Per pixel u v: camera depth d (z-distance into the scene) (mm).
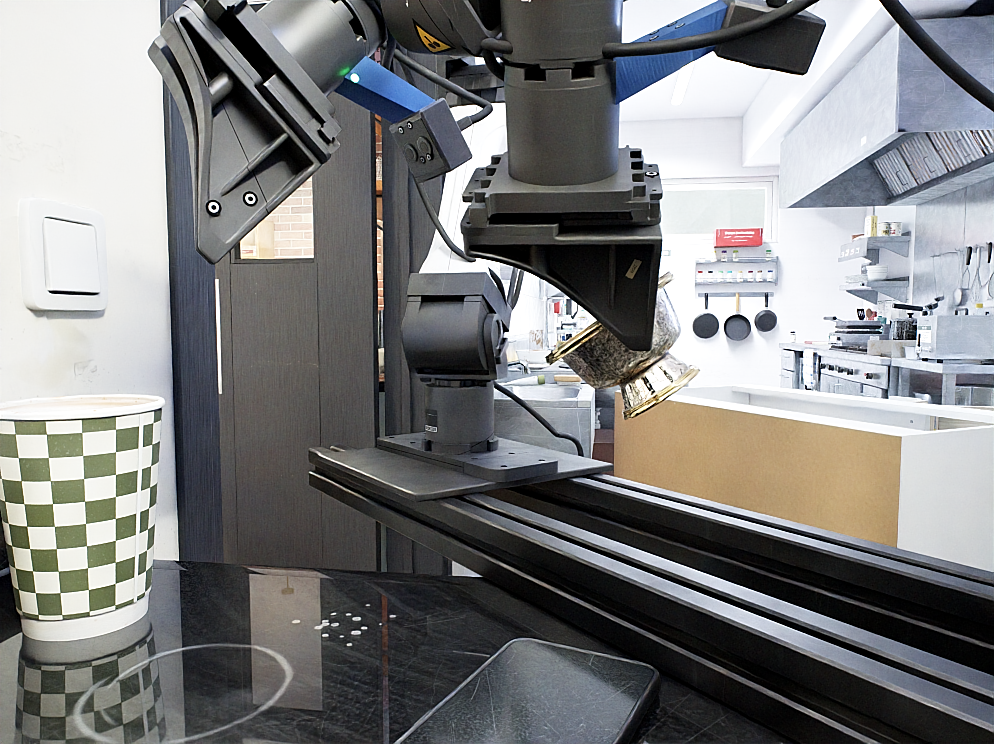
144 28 670
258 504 1928
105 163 620
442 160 466
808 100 4469
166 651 379
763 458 1569
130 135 652
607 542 431
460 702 309
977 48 3142
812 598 424
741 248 6475
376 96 448
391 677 351
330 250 1843
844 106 3907
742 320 6513
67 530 382
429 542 544
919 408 1683
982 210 4324
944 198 4817
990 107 317
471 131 681
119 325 640
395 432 1902
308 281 1859
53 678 351
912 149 4650
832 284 6380
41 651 379
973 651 354
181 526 727
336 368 1863
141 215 669
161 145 697
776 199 6456
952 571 383
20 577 389
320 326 1862
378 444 711
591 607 397
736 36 312
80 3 589
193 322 738
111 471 390
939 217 4888
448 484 558
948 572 385
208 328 767
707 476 1736
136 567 411
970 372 3260
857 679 272
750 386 2217
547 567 426
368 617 422
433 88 1820
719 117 6422
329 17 408
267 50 379
